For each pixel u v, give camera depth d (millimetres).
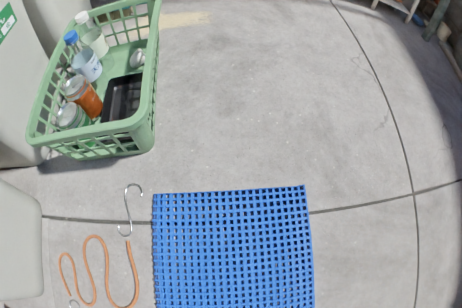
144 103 346
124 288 399
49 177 479
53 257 410
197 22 657
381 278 395
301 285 394
